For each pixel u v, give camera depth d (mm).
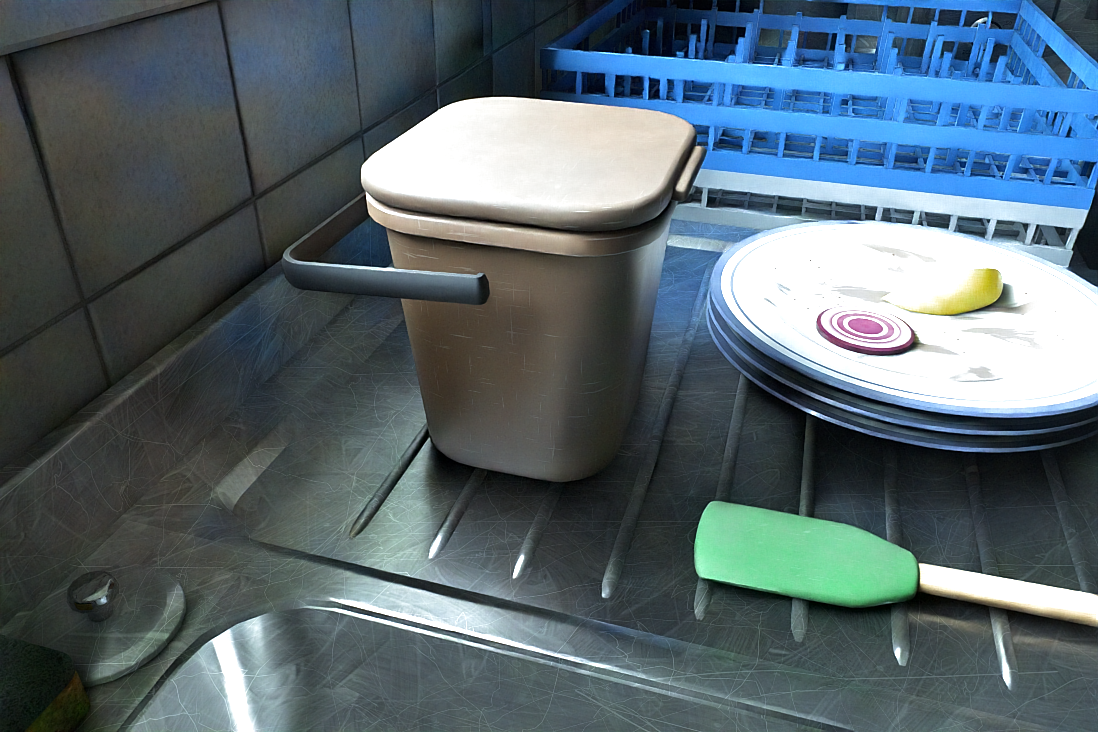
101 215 431
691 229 777
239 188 535
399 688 412
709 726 364
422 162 417
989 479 491
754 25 1153
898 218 963
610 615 403
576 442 460
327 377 562
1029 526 458
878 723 348
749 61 1169
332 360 579
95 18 381
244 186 540
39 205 395
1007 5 1109
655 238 397
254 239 559
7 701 317
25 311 396
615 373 443
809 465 495
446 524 450
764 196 1026
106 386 454
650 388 566
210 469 480
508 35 957
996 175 790
